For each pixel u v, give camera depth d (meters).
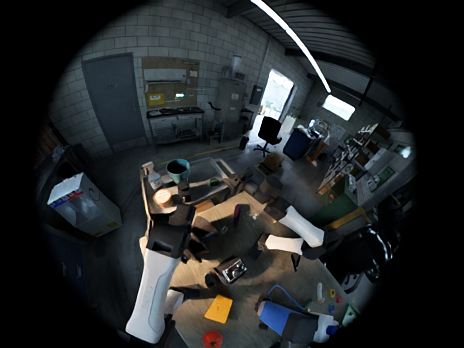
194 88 2.030
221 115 2.543
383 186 0.607
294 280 0.459
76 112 0.887
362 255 0.547
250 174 0.408
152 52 1.095
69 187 0.484
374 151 1.022
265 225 0.722
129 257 0.867
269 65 2.396
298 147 2.856
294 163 3.035
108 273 0.639
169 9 0.592
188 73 1.714
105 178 1.484
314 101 4.429
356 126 3.114
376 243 0.447
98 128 1.380
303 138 2.637
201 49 1.461
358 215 0.877
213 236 0.505
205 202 1.355
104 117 1.356
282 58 2.324
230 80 1.881
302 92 4.131
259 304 0.310
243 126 3.160
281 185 0.328
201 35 1.220
